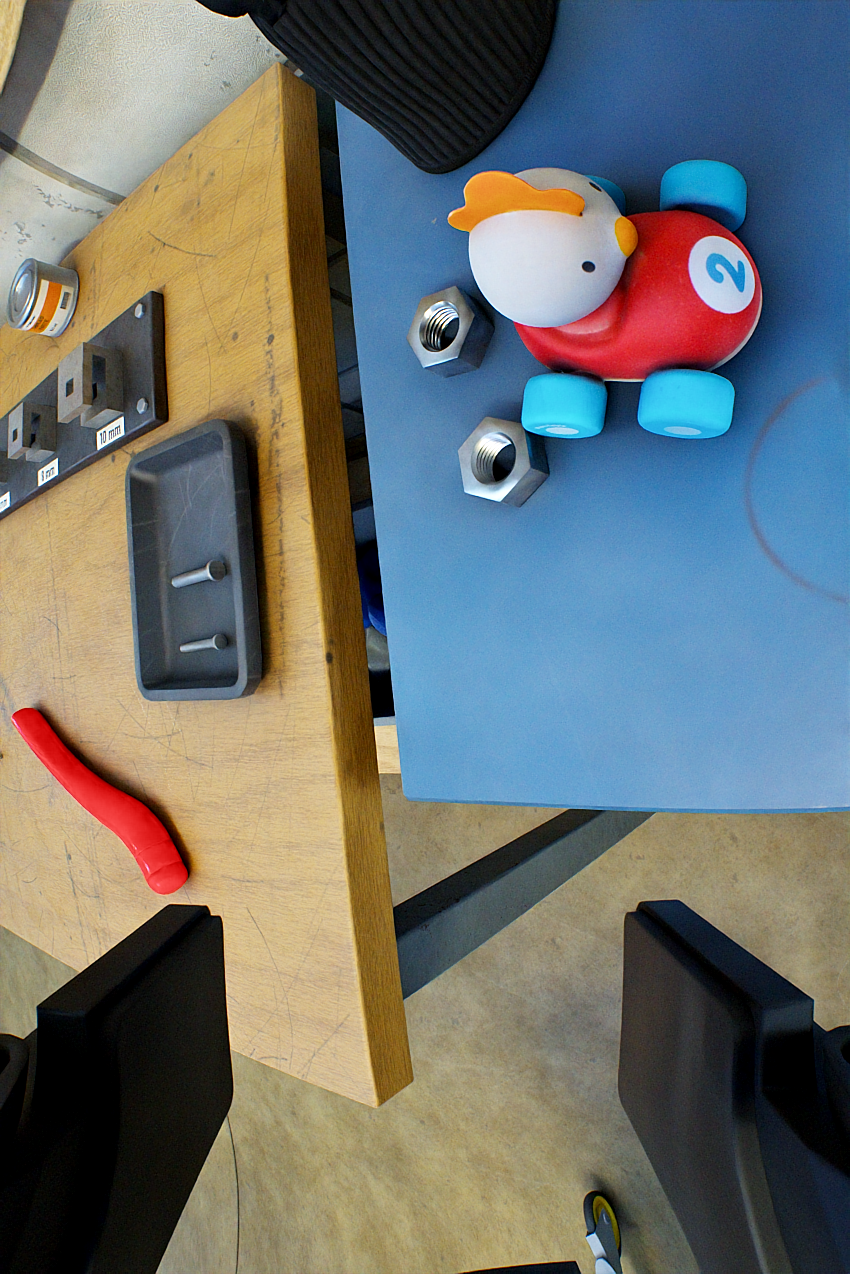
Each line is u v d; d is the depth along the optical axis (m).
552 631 0.267
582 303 0.192
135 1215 0.058
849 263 0.199
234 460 0.397
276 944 0.414
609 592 0.253
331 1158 1.688
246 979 0.434
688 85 0.227
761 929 1.059
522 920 1.330
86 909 0.569
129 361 0.483
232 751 0.435
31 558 0.611
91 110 0.453
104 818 0.485
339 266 0.724
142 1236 0.060
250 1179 1.916
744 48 0.217
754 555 0.223
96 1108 0.053
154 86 0.440
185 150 0.471
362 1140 1.613
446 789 0.299
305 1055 0.403
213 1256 2.023
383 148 0.315
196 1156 0.071
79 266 0.567
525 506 0.273
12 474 0.613
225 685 0.408
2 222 0.549
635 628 0.247
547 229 0.176
